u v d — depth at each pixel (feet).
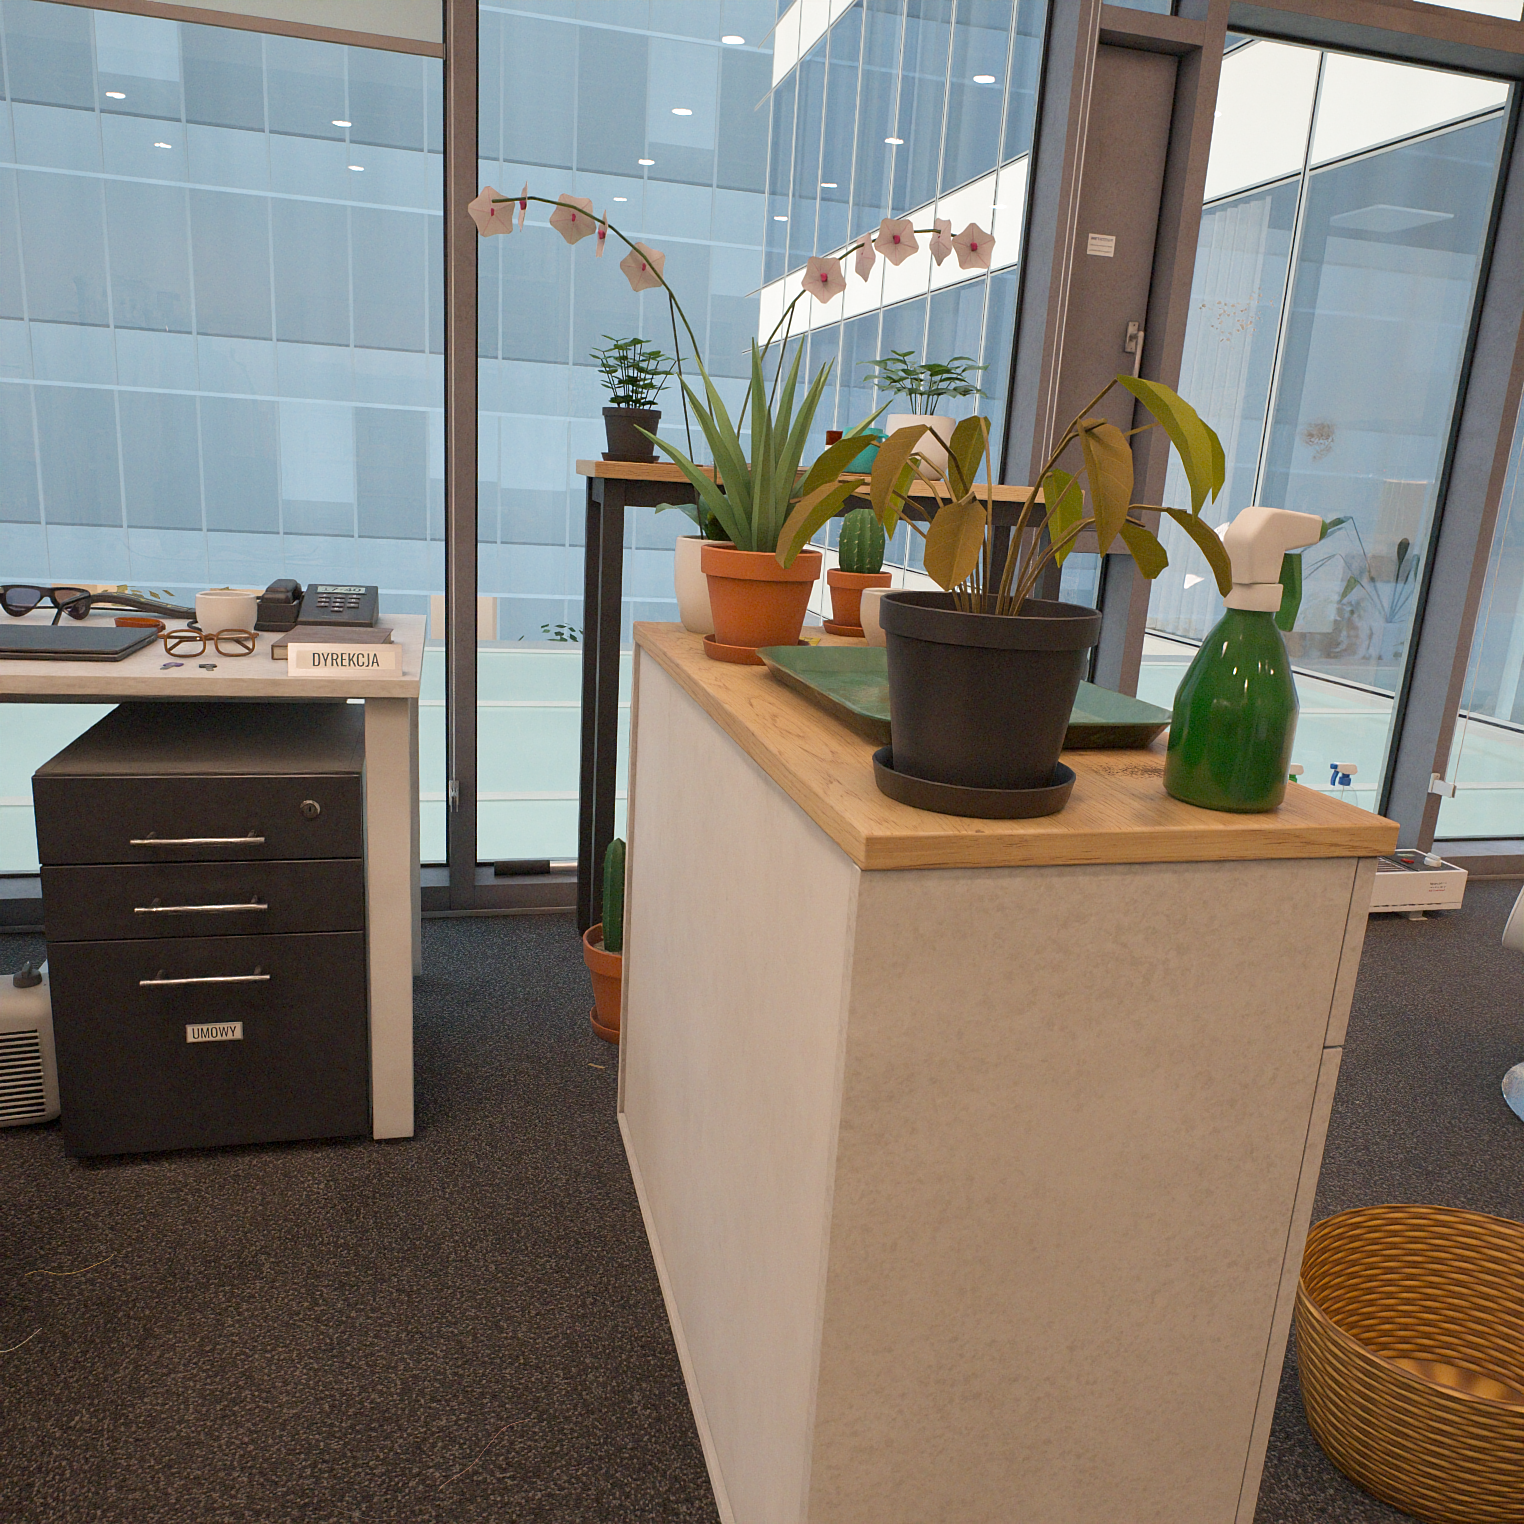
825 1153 2.786
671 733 4.669
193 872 5.532
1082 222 9.344
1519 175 10.272
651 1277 5.258
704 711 4.071
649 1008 5.204
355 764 5.758
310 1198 5.659
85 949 5.495
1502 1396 4.839
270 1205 5.590
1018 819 2.609
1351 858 2.778
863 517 5.288
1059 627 2.492
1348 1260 4.934
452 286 7.884
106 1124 5.716
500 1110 6.516
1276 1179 2.965
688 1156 4.373
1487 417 10.597
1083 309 9.518
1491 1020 8.456
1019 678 2.521
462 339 8.207
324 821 5.624
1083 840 2.568
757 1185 3.400
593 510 8.178
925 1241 2.741
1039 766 2.635
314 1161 5.952
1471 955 9.671
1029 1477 3.002
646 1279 5.243
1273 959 2.793
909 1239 2.728
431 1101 6.563
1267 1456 4.483
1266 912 2.755
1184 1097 2.828
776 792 3.187
